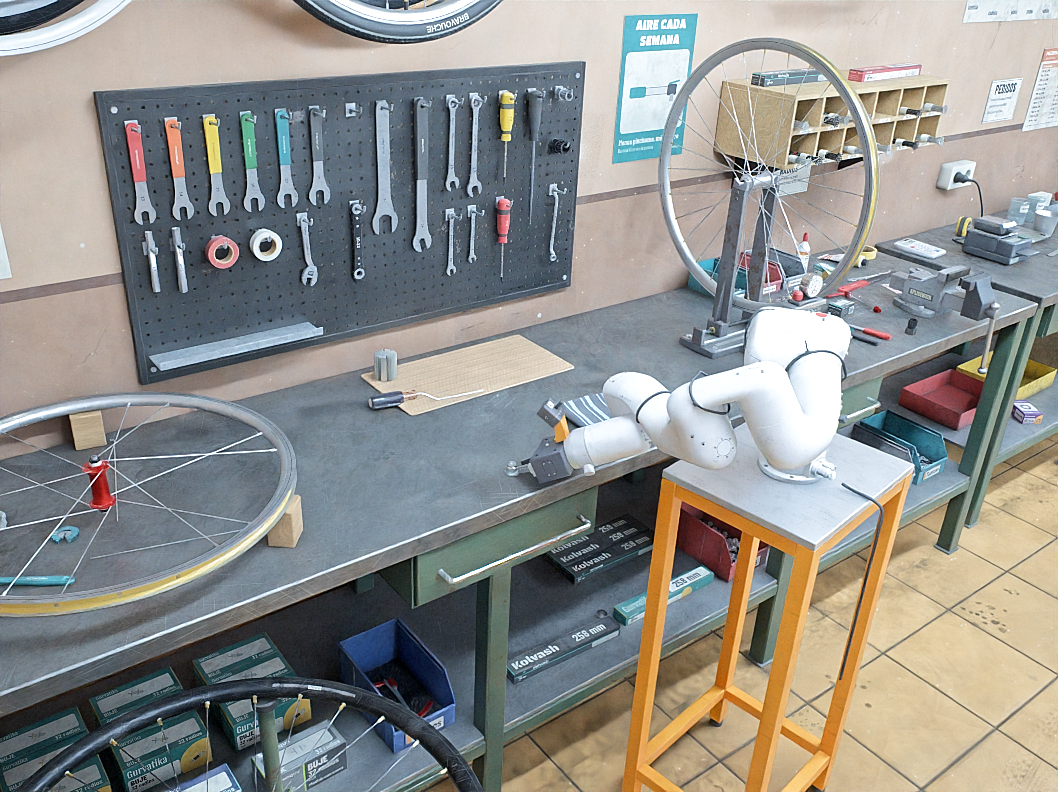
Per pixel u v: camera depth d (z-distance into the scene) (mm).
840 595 2932
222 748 1927
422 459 1837
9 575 1475
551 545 1852
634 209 2536
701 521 2505
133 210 1735
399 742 1925
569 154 2303
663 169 2454
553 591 2418
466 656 2194
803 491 1744
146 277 1798
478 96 2068
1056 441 3886
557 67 2181
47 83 1587
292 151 1875
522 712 2048
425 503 1702
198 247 1836
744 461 1832
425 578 1674
